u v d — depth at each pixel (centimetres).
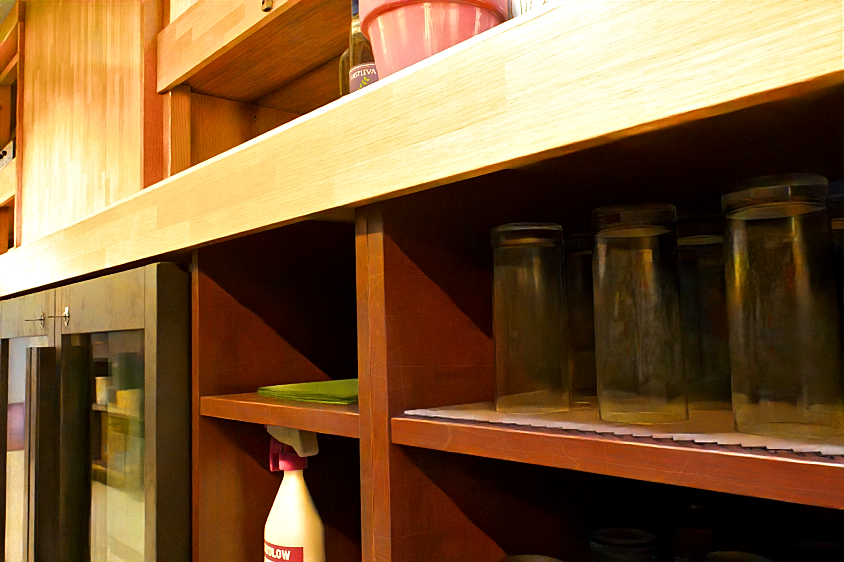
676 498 88.4
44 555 120.3
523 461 49.8
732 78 36.1
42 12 252.7
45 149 243.7
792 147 68.3
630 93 40.5
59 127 231.5
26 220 260.5
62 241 124.9
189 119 173.0
